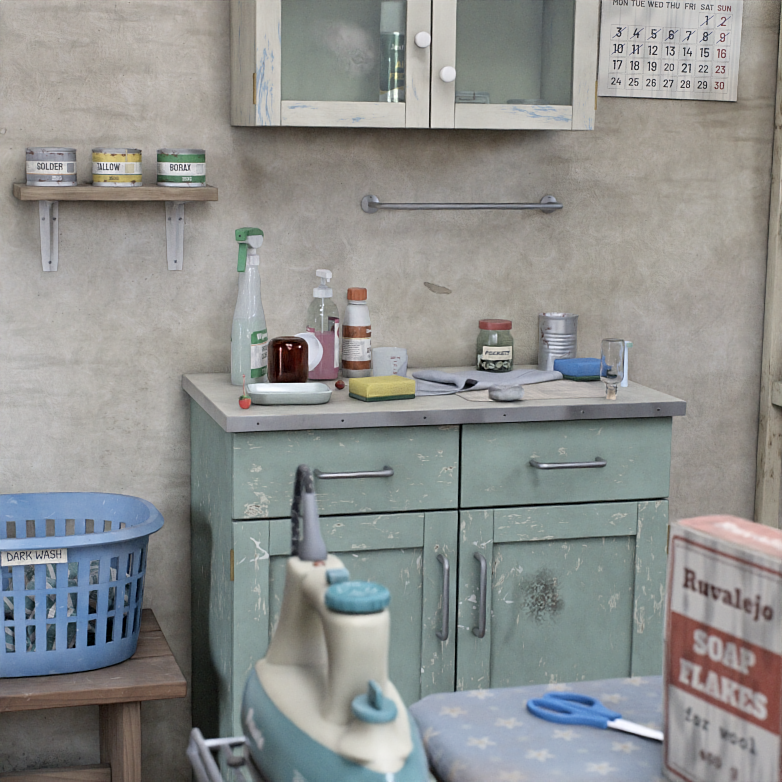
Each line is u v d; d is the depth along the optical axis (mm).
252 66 2760
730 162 3249
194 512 3014
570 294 3203
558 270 3188
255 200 3008
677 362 3287
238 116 2893
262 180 3006
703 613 1121
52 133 2893
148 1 2901
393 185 3073
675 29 3168
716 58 3200
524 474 2757
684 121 3209
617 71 3150
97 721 3084
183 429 3039
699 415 3319
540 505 2784
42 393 2960
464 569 2755
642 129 3189
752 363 3333
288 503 2654
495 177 3124
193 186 2853
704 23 3182
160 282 2985
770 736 1071
